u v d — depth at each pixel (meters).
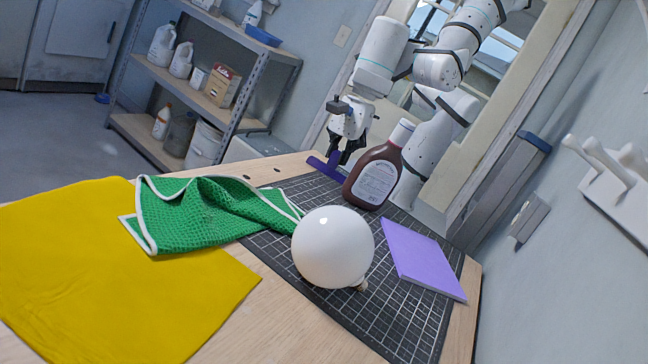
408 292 0.684
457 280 0.809
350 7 1.966
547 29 1.588
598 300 0.370
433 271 0.790
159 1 2.523
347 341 0.497
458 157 1.856
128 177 2.069
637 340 0.265
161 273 0.437
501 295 0.727
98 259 0.402
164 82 2.104
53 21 2.065
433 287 0.731
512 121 1.714
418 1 1.826
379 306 0.601
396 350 0.523
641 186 0.384
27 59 2.087
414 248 0.847
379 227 0.881
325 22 2.038
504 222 1.187
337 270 0.507
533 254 0.701
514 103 1.706
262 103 2.280
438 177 1.922
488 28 0.909
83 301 0.346
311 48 2.095
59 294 0.336
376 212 0.955
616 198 0.436
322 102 2.117
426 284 0.727
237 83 2.121
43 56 2.165
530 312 0.534
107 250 0.421
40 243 0.373
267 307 0.481
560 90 1.608
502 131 1.740
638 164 0.282
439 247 0.929
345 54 2.019
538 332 0.463
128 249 0.441
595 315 0.357
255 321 0.449
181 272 0.456
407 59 0.927
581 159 0.769
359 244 0.515
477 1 0.908
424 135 1.175
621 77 0.797
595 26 1.493
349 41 1.998
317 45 2.078
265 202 0.675
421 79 0.915
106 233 0.443
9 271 0.322
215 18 1.958
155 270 0.436
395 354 0.514
